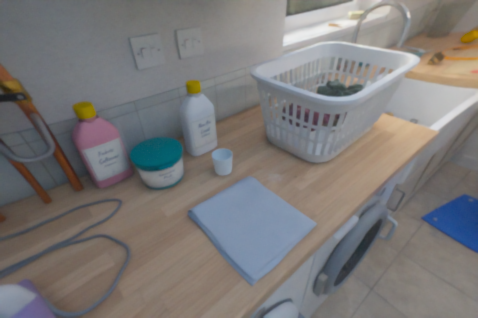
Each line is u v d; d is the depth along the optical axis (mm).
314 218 666
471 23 1913
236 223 649
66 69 665
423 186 2047
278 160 856
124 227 652
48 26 618
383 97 848
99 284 543
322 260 912
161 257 586
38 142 694
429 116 1484
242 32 956
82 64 680
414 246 1637
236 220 656
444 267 1545
